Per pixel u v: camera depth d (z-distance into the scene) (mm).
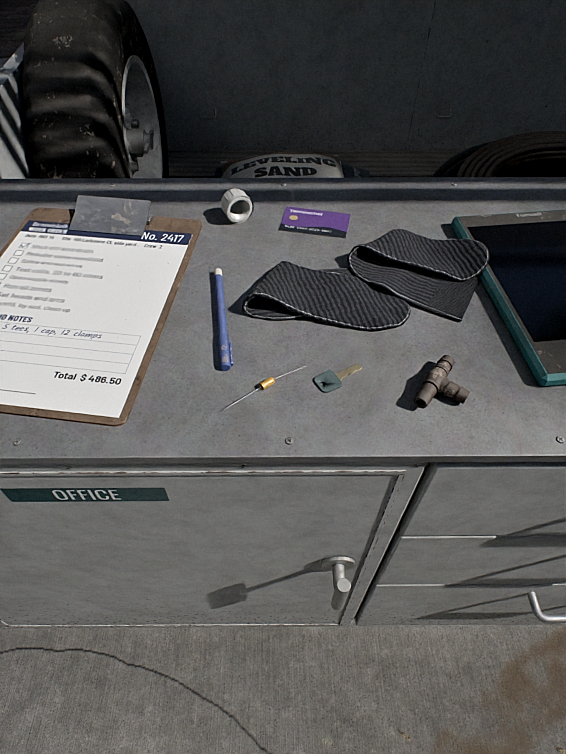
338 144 1801
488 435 447
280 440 444
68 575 696
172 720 1125
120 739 1104
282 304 528
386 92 1665
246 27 1519
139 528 566
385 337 522
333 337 522
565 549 625
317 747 1095
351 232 636
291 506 522
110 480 475
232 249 615
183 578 709
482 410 464
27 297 555
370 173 1709
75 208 643
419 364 499
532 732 1111
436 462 463
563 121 1741
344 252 611
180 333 526
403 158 1772
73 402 465
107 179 715
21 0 4379
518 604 824
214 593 767
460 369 495
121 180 714
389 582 728
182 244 615
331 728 1116
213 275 584
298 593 769
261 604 816
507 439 445
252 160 1393
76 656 1205
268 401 471
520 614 874
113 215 638
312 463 451
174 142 1792
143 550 621
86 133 959
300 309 531
